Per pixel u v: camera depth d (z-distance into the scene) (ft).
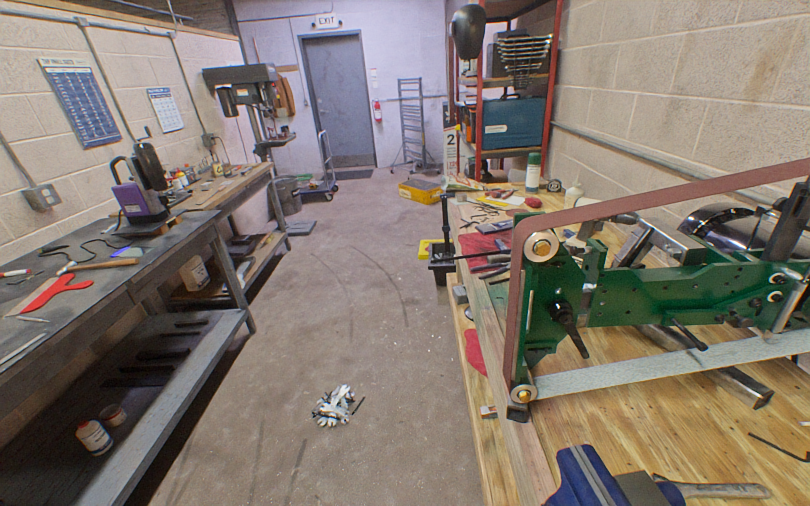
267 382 6.452
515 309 1.840
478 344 5.087
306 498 4.608
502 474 3.465
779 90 2.950
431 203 14.394
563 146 7.327
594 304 2.059
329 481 4.780
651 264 3.693
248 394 6.235
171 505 4.661
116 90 7.221
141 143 5.154
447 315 7.792
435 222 12.580
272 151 20.190
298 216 14.248
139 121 7.776
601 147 5.843
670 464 1.901
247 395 6.217
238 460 5.149
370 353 6.916
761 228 2.320
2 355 3.205
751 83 3.191
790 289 2.002
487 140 7.863
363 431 5.412
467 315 5.666
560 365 2.573
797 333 2.064
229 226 11.150
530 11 8.753
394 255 10.551
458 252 4.915
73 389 5.716
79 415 5.235
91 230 6.071
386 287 9.006
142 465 4.518
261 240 10.009
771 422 2.066
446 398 5.834
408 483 4.677
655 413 2.175
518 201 5.619
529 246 1.627
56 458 4.632
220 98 10.586
